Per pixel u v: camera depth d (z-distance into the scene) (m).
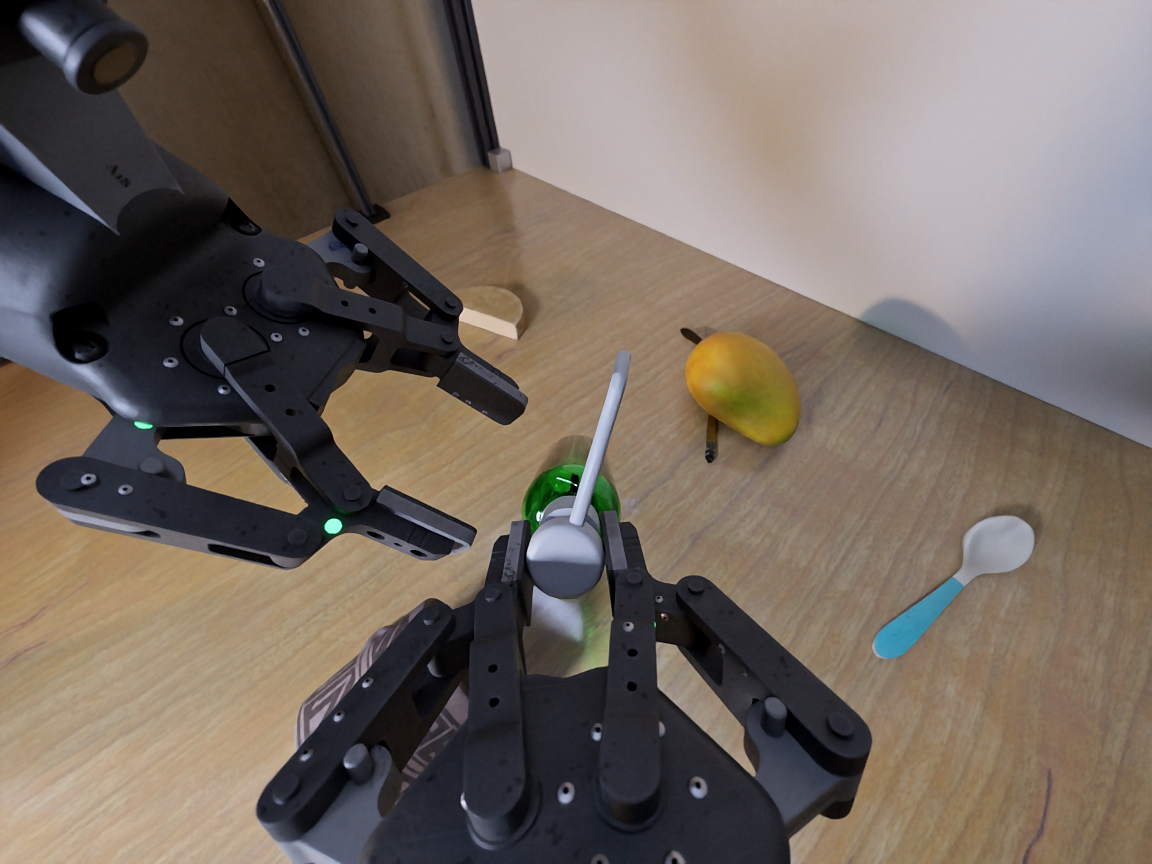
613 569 0.145
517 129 0.920
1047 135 0.393
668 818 0.082
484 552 0.441
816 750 0.093
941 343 0.556
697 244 0.748
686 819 0.082
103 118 0.100
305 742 0.101
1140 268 0.397
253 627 0.411
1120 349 0.438
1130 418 0.463
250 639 0.404
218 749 0.353
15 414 0.609
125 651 0.405
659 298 0.676
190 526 0.111
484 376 0.187
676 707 0.103
